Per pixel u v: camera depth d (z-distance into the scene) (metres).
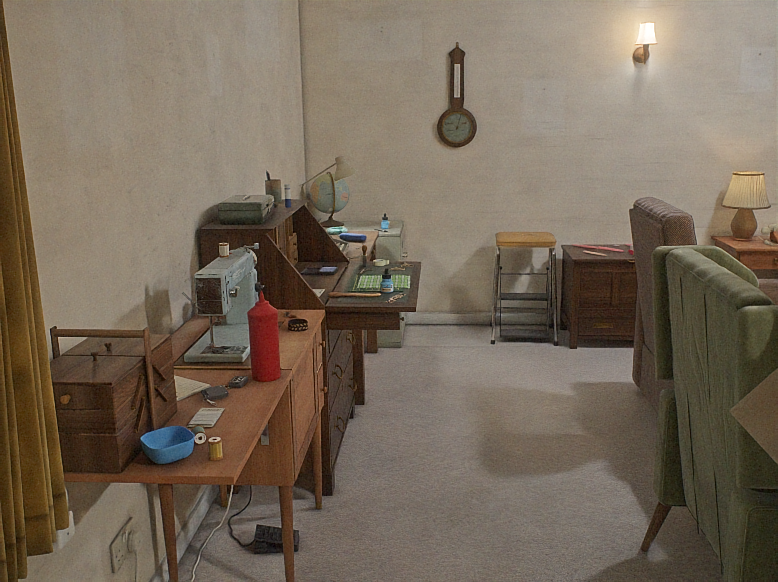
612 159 4.869
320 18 4.783
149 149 2.333
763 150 4.797
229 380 2.063
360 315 2.837
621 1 4.649
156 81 2.390
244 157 3.459
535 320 5.130
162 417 1.766
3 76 1.215
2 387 1.213
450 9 4.722
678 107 4.770
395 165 4.965
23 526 1.272
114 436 1.536
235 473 1.549
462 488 3.011
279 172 4.207
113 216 2.077
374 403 3.863
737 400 1.733
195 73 2.770
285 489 2.242
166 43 2.477
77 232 1.871
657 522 2.535
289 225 3.439
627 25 4.678
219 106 3.069
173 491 2.541
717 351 1.903
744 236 4.707
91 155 1.946
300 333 2.464
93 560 1.957
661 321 2.392
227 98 3.184
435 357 4.532
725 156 4.820
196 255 2.781
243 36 3.442
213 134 2.988
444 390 4.020
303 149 4.940
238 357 2.188
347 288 3.059
